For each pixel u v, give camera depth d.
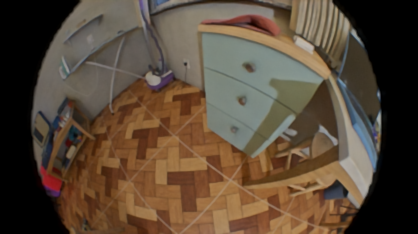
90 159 0.757
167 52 1.107
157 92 1.259
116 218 0.466
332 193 0.343
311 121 0.550
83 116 0.868
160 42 1.032
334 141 0.427
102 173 0.693
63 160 0.500
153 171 0.753
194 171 0.758
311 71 0.174
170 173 0.749
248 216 0.543
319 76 0.161
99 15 0.313
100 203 0.505
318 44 0.169
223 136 0.805
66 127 0.473
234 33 0.242
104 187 0.616
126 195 0.617
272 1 0.195
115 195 0.597
